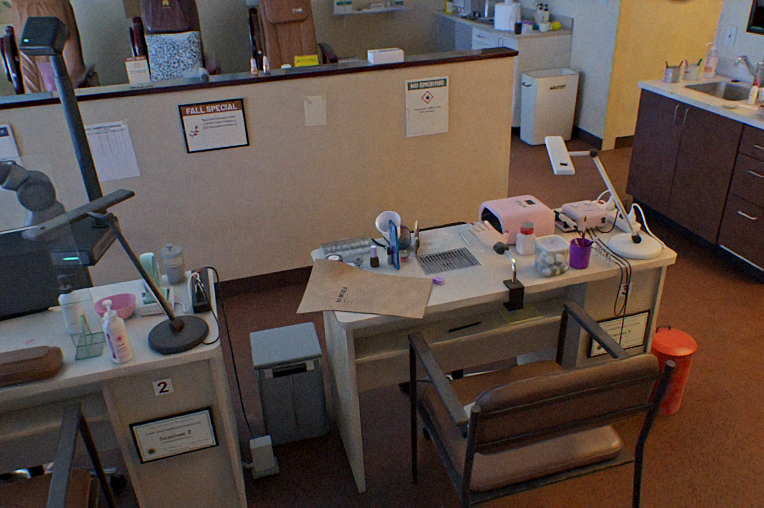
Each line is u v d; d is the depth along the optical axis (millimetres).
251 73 3078
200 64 5664
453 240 2316
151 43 5609
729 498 2167
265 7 5901
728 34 3870
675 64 5185
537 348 2347
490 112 3451
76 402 1860
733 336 2978
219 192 3210
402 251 2189
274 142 3178
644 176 4065
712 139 3458
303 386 2374
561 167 1946
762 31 3621
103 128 2914
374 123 3286
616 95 5154
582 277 2061
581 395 1561
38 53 2096
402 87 3243
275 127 3145
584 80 5419
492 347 2280
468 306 2163
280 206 3340
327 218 3451
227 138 3091
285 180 3284
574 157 5234
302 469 2359
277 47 5982
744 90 3691
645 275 2199
